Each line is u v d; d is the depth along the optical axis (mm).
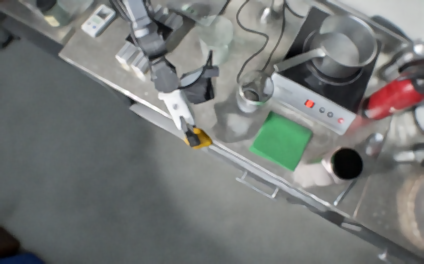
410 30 827
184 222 1616
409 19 792
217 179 1681
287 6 947
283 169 806
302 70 807
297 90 804
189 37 918
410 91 640
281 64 686
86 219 1614
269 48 908
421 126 825
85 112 1788
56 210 1625
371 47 741
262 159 814
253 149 818
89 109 1793
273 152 814
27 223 1600
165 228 1606
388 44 911
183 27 928
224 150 887
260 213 1631
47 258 1548
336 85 795
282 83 811
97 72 884
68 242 1577
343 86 795
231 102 859
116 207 1635
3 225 1591
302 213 1631
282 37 920
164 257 1564
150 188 1665
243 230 1606
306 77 801
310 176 801
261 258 1565
